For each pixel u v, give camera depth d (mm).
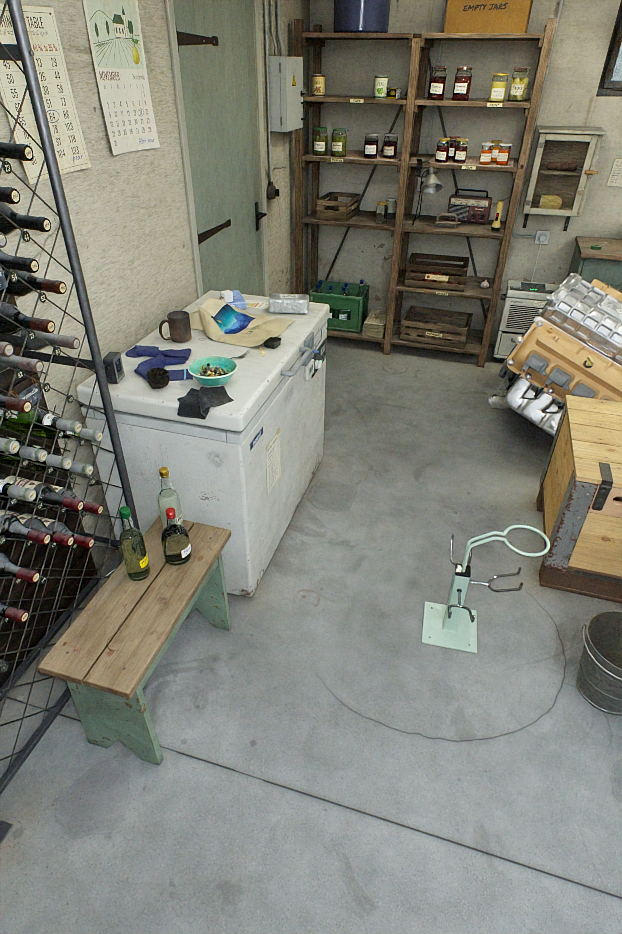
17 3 1162
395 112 3696
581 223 3743
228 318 2280
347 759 1743
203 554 1820
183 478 1948
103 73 1872
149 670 1564
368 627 2149
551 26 2913
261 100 3042
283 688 1936
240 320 2279
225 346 2134
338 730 1818
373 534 2573
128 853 1533
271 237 3575
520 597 2282
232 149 2853
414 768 1725
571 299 2835
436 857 1535
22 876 1490
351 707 1883
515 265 3997
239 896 1459
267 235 3500
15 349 1653
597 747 1789
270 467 2130
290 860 1524
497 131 3596
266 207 3366
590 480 1997
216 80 2585
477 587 2322
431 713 1870
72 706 1874
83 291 1499
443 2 3329
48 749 1758
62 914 1426
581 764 1745
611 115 3395
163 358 1988
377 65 3585
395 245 3716
